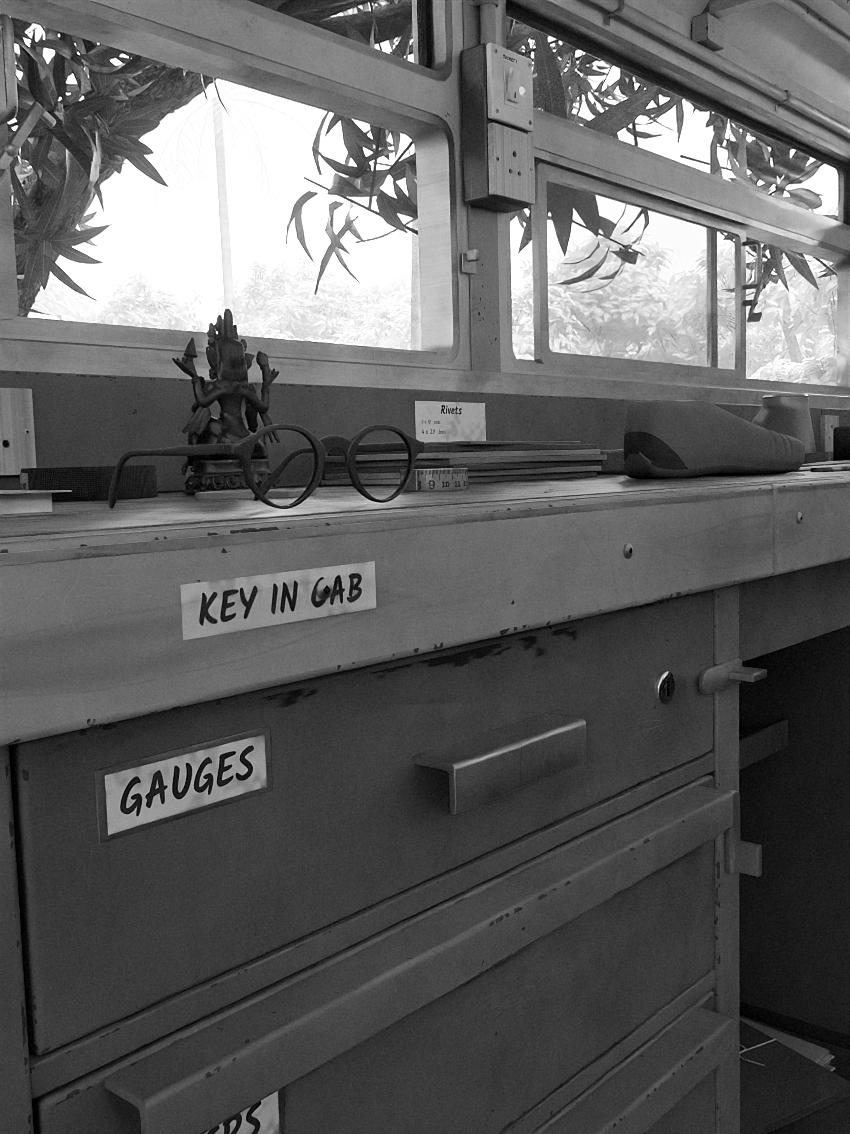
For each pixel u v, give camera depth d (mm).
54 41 2926
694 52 1781
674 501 665
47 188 4587
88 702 372
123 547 380
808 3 1963
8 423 899
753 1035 1548
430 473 803
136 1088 400
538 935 569
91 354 1008
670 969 731
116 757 407
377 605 476
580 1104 652
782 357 21073
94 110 3401
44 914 388
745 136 4357
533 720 595
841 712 1559
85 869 399
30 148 4029
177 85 4791
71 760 393
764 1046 1519
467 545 520
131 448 997
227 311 896
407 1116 538
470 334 1418
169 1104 399
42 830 386
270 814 464
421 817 537
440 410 1312
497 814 582
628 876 635
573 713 633
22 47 3379
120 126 3714
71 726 368
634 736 685
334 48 1224
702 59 1811
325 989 472
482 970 535
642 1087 668
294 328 25947
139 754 414
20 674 353
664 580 660
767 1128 1352
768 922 1660
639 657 685
